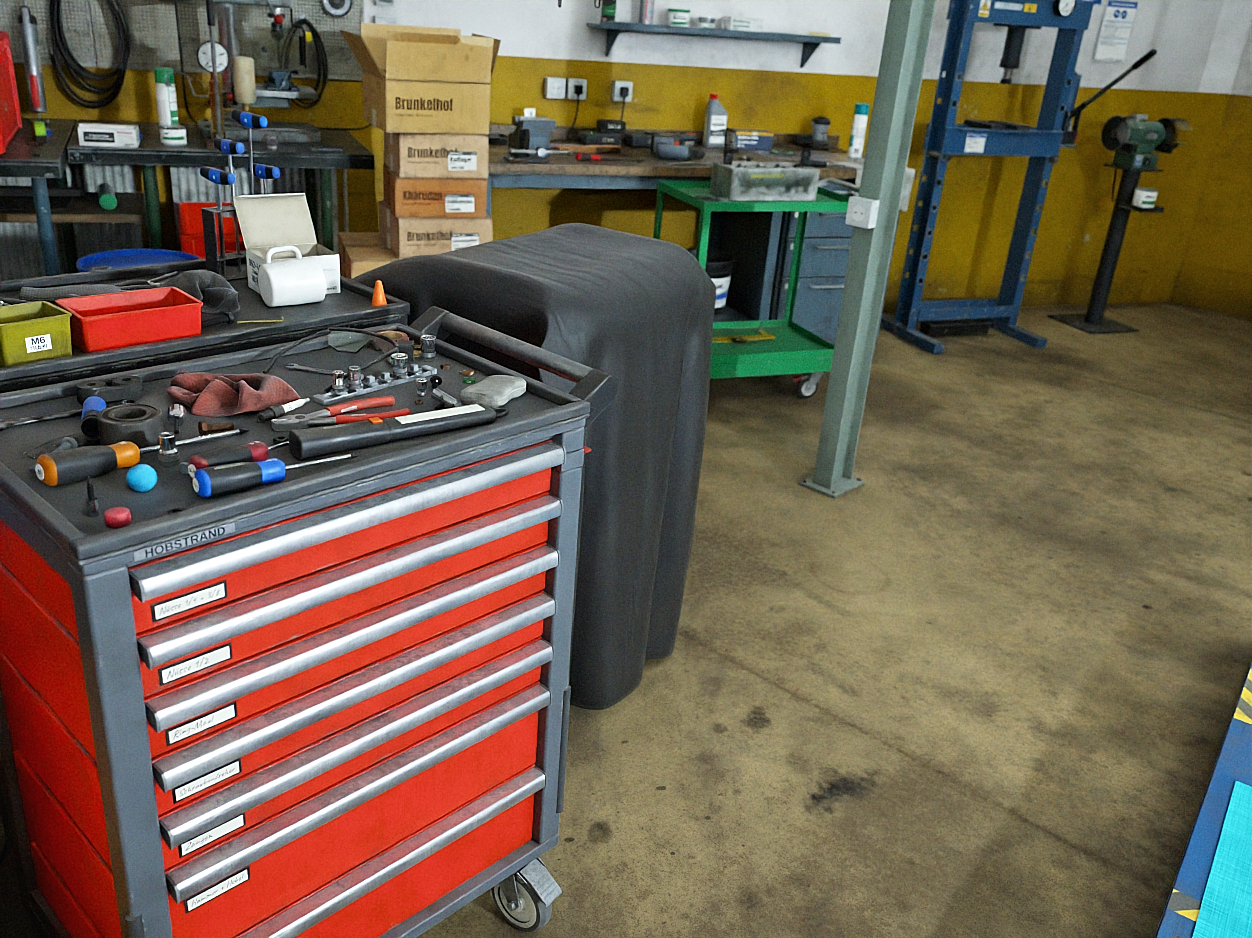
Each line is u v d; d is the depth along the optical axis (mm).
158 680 1209
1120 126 5594
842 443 3739
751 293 5081
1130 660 2872
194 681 1245
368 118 3765
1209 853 1971
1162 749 2527
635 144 4836
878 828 2208
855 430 3734
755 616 2929
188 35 4218
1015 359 5350
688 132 5083
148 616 1173
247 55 4306
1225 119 6309
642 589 2387
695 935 1922
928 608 3041
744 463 3892
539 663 1650
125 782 1201
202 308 1904
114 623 1127
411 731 1536
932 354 5323
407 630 1464
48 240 3457
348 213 4706
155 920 1296
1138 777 2426
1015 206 6019
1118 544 3513
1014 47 5103
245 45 4289
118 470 1269
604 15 4673
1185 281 6664
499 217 4960
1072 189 6118
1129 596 3196
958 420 4479
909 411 4535
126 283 1963
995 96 5684
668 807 2217
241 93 3804
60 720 1325
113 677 1147
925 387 4843
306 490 1241
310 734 1399
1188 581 3313
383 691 1428
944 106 5168
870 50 5313
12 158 3328
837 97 5349
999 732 2537
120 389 1450
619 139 4799
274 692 1334
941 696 2653
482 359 1686
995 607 3075
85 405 1378
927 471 3953
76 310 1707
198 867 1318
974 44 5514
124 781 1200
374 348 1748
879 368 5050
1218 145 6365
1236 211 6389
